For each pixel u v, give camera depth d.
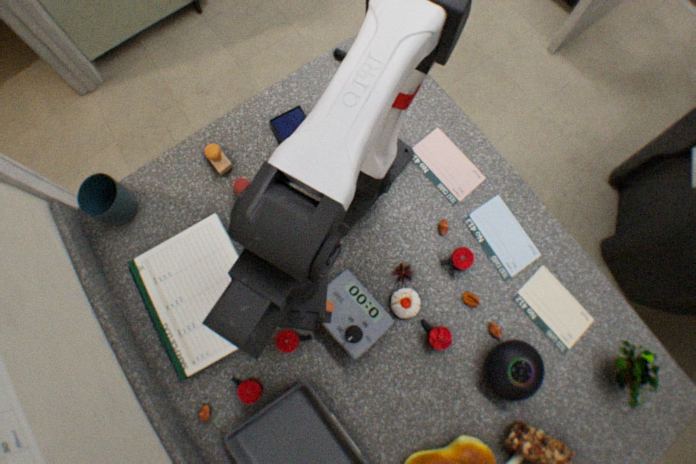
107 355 0.569
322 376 0.621
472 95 1.777
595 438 0.561
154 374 0.624
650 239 1.186
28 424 0.347
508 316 0.648
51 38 1.498
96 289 0.628
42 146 1.732
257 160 0.770
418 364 0.624
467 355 0.626
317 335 0.647
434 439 0.577
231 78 1.840
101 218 0.663
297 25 1.946
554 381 0.602
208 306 0.653
